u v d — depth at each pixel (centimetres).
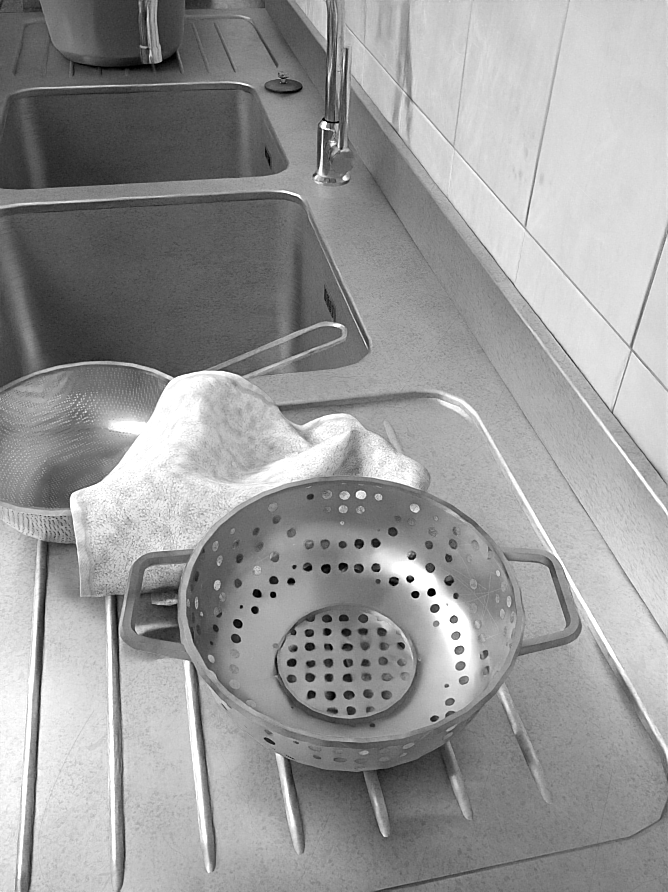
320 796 49.6
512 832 48.3
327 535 59.8
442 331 88.2
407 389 80.0
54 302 118.3
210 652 52.5
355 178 118.8
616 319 63.5
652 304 58.6
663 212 56.2
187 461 60.5
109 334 123.2
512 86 76.3
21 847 46.5
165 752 51.5
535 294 76.5
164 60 162.4
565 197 69.0
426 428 76.8
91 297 119.0
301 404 78.2
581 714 54.4
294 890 45.5
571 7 64.7
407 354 84.6
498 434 75.2
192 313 123.9
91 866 46.1
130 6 149.2
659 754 52.4
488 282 82.0
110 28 150.9
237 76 153.4
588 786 50.6
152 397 71.7
